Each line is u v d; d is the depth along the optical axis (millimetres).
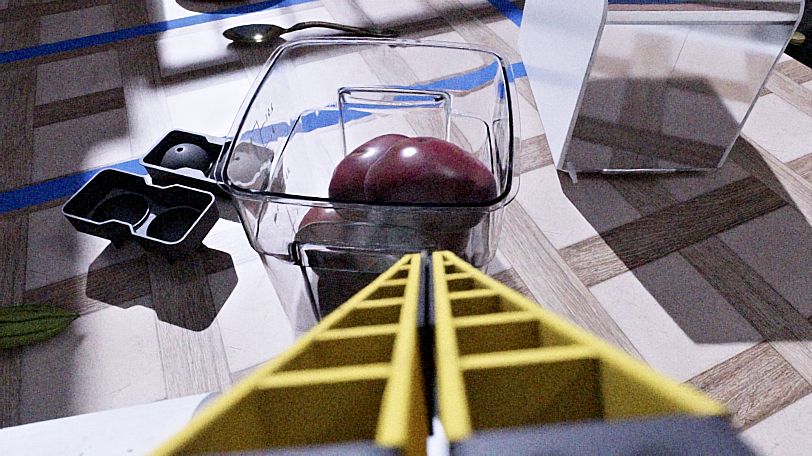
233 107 665
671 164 566
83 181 573
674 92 497
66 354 434
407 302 85
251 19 819
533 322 71
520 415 57
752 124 652
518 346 72
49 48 759
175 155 564
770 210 553
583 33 483
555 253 512
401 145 348
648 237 526
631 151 550
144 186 513
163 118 649
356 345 72
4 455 142
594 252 513
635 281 490
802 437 394
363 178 397
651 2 437
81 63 733
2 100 673
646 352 441
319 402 57
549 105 590
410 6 851
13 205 548
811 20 1121
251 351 438
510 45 772
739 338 450
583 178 583
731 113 517
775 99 688
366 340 72
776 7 441
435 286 95
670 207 554
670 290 483
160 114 655
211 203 480
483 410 57
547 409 57
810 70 736
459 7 850
